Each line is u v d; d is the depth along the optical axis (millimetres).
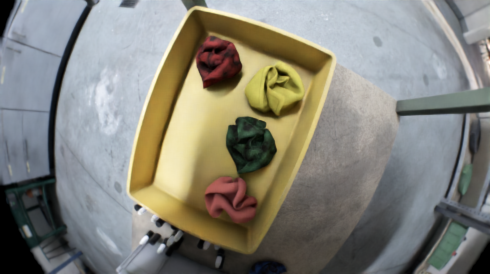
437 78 598
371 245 557
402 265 536
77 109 582
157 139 350
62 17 360
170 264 284
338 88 368
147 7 605
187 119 361
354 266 551
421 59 601
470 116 490
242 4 603
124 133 579
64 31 435
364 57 596
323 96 277
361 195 357
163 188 353
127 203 565
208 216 341
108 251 539
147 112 283
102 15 607
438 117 588
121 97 586
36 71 285
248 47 368
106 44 597
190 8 306
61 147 570
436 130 585
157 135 345
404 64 598
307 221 354
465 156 477
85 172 567
